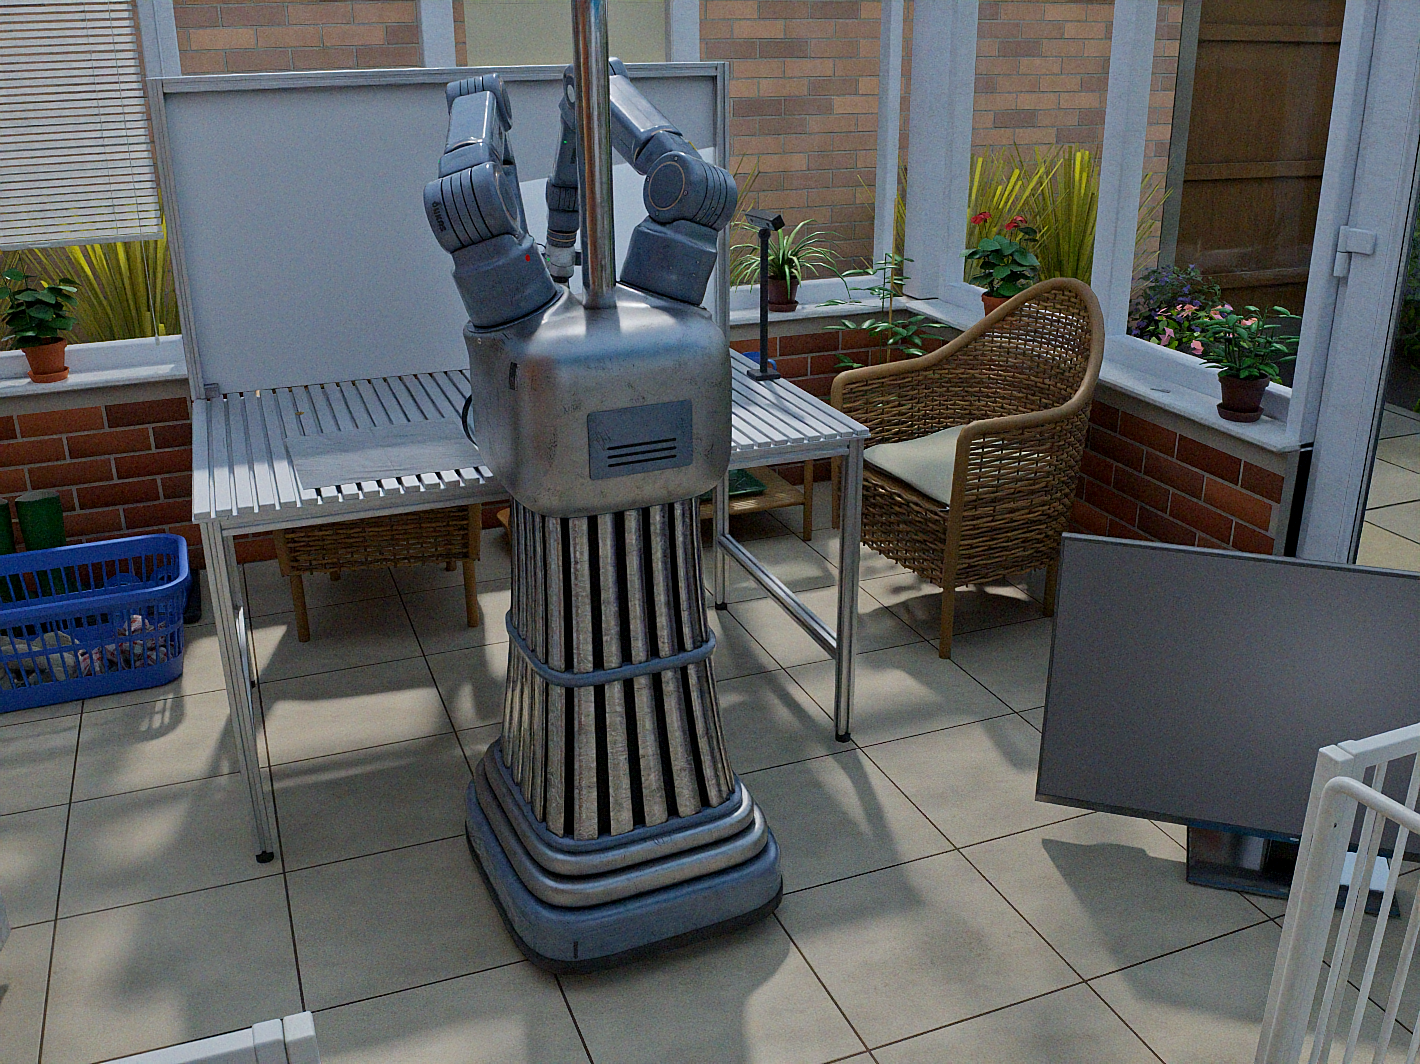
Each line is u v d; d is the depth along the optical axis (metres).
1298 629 2.177
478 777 2.333
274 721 2.888
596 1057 1.930
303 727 2.862
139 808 2.558
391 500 2.243
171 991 2.060
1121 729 2.348
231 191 2.688
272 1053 0.935
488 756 2.329
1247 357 2.903
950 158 4.118
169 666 3.035
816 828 2.490
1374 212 2.573
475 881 2.339
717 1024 1.995
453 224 1.827
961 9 3.951
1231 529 3.015
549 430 1.828
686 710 2.117
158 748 2.776
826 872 2.359
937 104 4.177
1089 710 2.356
